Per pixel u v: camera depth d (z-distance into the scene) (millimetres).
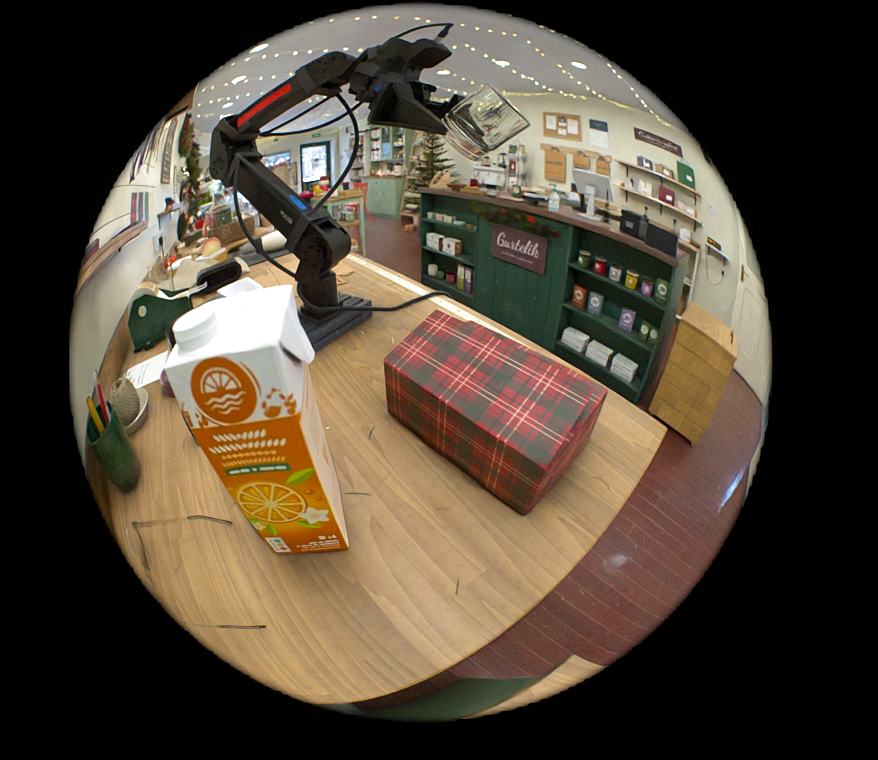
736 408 1499
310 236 445
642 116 1908
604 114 2381
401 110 275
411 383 330
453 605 205
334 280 510
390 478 316
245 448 163
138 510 225
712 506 939
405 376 335
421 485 309
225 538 237
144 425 346
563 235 1744
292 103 351
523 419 264
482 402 287
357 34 1257
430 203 2754
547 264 1928
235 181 389
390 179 5606
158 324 544
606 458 320
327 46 1419
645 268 1471
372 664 155
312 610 194
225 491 285
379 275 775
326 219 472
